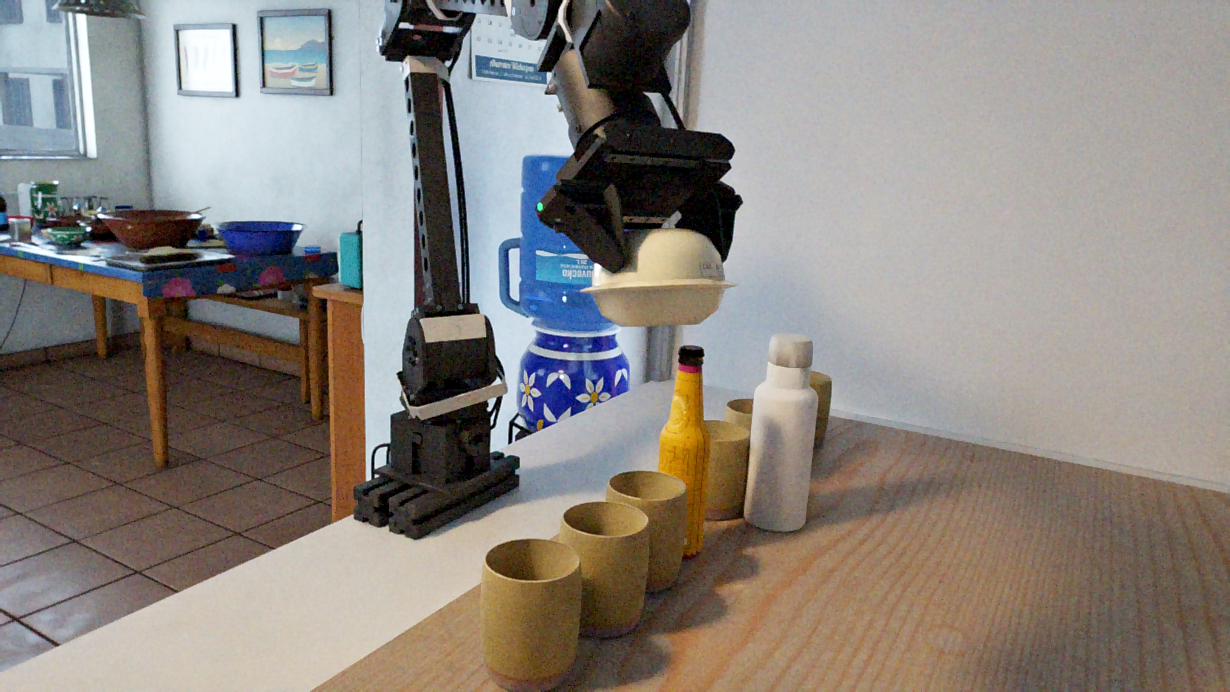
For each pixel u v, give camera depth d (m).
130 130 5.031
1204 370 1.289
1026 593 0.951
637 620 0.841
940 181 1.418
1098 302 1.340
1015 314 1.399
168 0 4.826
